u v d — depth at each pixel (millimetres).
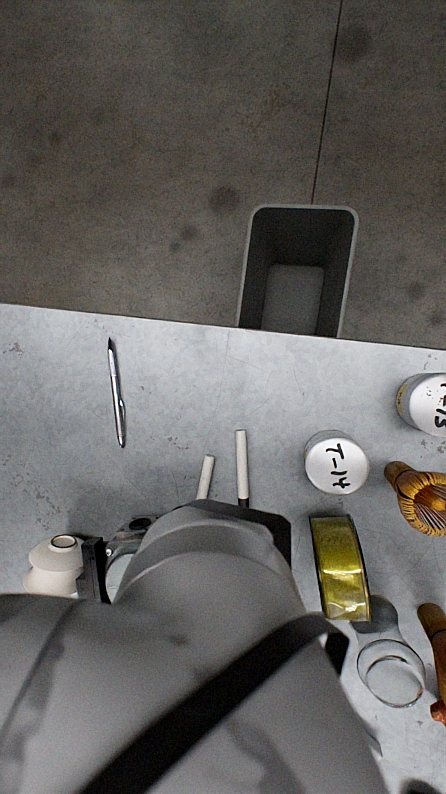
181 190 1273
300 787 53
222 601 90
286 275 1208
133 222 1322
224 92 1216
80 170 1356
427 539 374
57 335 457
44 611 79
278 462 404
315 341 386
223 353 410
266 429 404
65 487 470
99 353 446
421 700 386
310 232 945
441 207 1093
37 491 481
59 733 56
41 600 84
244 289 887
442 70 1068
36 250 1423
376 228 1138
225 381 411
